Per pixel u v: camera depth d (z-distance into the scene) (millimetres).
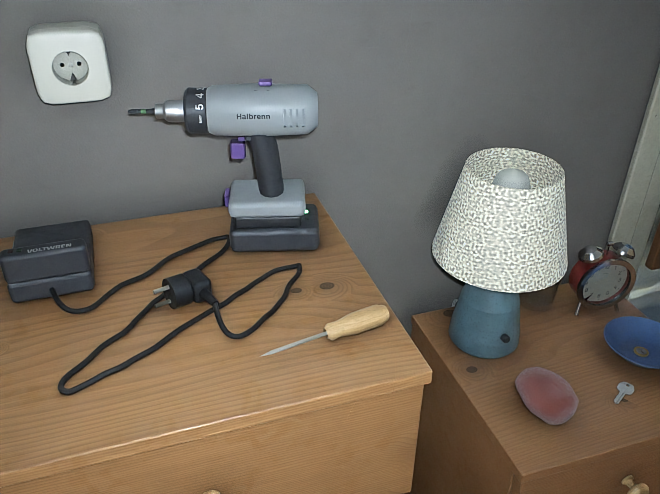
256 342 679
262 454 635
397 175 1025
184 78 839
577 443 923
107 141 851
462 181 943
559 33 982
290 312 722
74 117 822
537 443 922
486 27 938
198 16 805
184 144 886
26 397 611
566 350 1088
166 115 742
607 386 1018
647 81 1085
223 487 643
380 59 912
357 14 867
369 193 1026
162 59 818
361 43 890
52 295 721
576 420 959
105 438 570
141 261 806
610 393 1006
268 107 728
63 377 625
